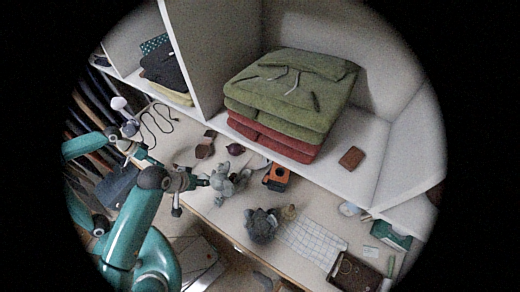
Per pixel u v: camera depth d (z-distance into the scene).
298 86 0.350
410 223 0.329
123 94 1.629
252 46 0.502
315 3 0.364
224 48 0.410
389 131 0.465
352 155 0.405
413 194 0.246
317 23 0.401
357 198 0.367
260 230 0.685
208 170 1.016
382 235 0.735
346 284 0.687
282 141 0.399
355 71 0.377
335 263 0.720
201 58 0.367
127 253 0.283
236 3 0.359
